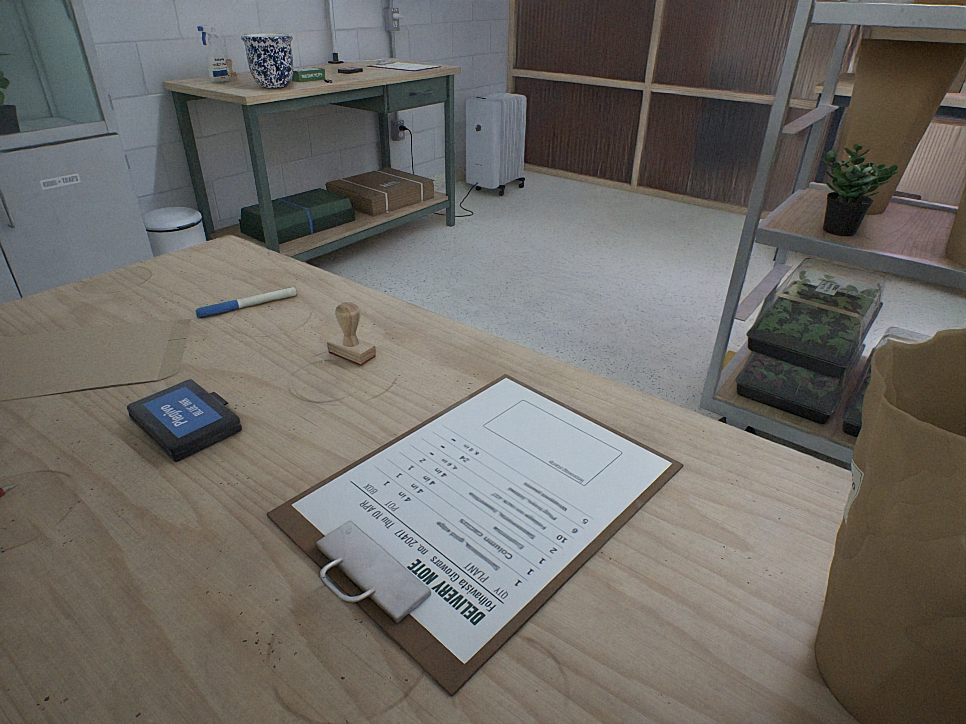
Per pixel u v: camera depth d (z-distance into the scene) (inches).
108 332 31.11
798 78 366.96
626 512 21.04
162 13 101.85
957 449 10.54
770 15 321.20
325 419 25.45
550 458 23.30
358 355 28.67
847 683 15.23
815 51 385.55
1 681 15.88
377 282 117.53
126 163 86.94
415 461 23.06
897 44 61.89
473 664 16.31
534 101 181.87
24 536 19.97
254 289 35.89
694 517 21.07
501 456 23.36
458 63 161.12
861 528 13.52
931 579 11.98
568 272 122.74
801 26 53.11
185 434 23.44
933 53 60.37
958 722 13.60
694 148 159.60
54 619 17.42
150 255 93.87
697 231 143.91
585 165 180.24
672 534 20.41
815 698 15.79
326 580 17.83
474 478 22.32
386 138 146.27
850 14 50.97
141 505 21.20
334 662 16.44
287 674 16.14
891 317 107.98
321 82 106.17
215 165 117.60
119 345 30.03
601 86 167.85
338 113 136.19
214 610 17.74
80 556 19.32
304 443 24.13
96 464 22.94
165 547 19.66
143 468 22.79
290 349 30.18
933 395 15.10
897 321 106.73
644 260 128.54
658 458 23.39
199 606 17.85
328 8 125.83
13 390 26.85
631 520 20.91
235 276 37.40
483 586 18.36
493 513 20.87
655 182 169.54
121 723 15.03
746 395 72.29
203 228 107.80
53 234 82.59
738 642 17.10
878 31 107.39
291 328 31.98
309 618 17.56
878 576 13.16
